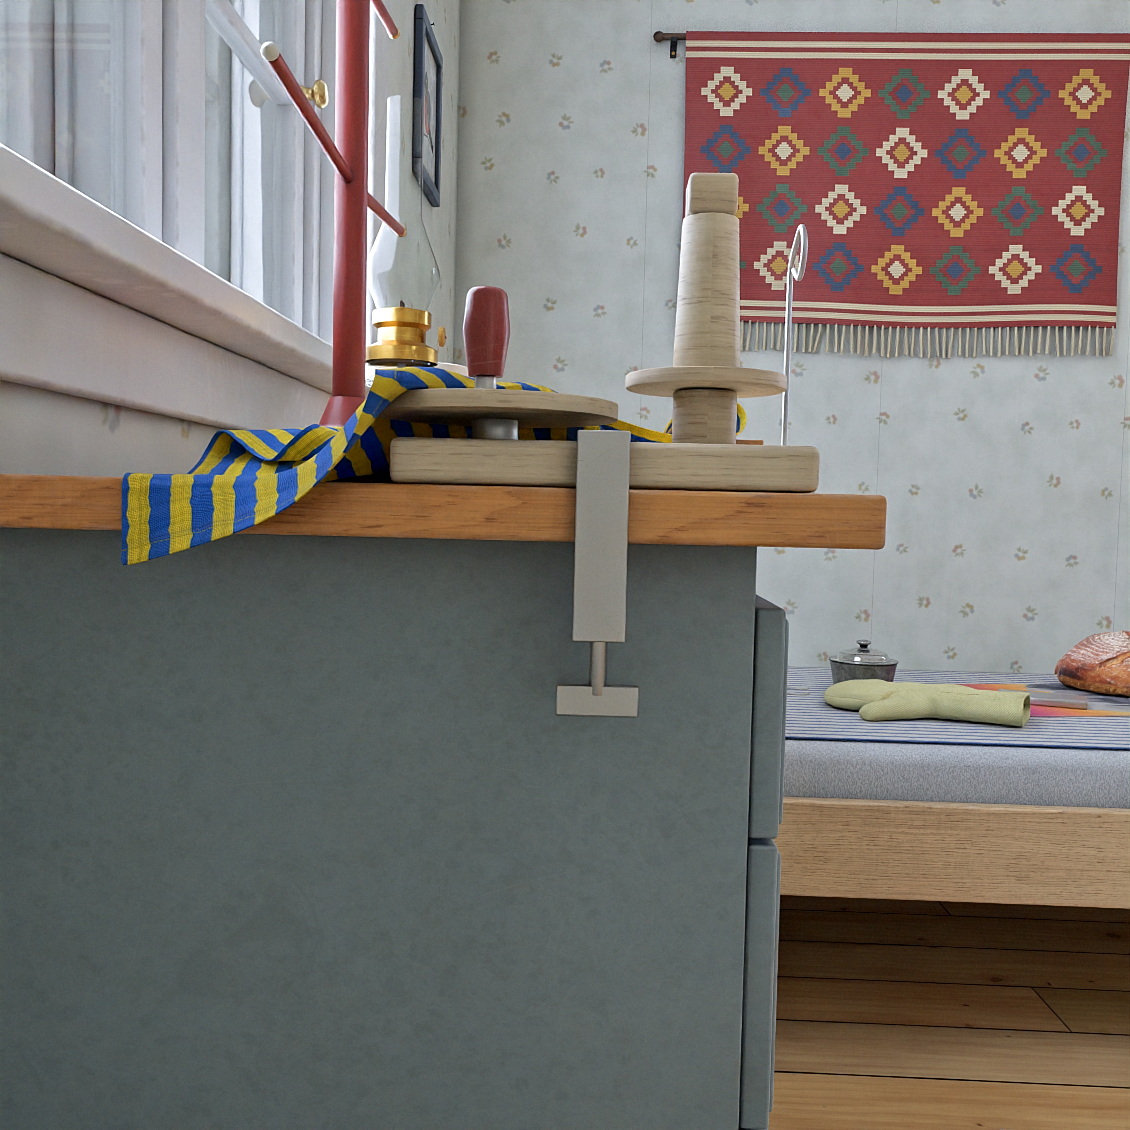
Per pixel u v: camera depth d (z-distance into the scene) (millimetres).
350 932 575
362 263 710
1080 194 2355
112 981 580
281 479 502
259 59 1256
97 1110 584
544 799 567
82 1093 584
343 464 591
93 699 573
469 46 2402
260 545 566
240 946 577
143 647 570
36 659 573
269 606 567
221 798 573
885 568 2430
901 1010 1752
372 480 635
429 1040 576
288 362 1026
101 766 575
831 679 2194
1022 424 2404
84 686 573
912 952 1985
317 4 1439
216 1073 581
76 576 570
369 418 478
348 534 504
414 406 497
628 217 2410
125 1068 583
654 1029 572
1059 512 2411
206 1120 583
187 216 1016
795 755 1595
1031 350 2380
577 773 566
